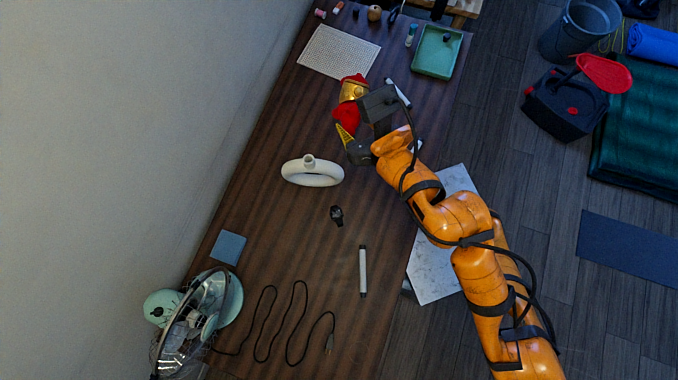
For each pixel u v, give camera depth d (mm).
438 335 1570
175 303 683
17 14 373
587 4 1819
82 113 493
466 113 1904
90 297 640
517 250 1671
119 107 556
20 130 417
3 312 476
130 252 714
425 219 450
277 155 1076
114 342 767
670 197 1686
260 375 890
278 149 1082
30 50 398
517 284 612
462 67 1148
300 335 916
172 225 844
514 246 1677
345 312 929
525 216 1720
